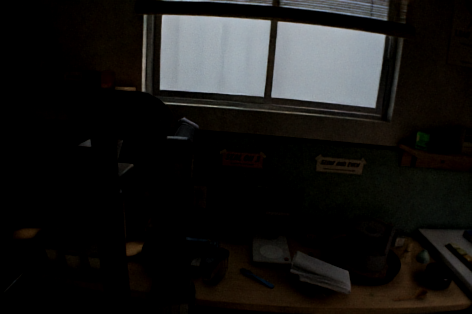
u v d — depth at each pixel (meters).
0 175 1.513
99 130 0.457
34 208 1.500
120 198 0.511
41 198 1.560
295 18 1.185
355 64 1.353
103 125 0.455
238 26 1.370
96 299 1.082
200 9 1.193
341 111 1.416
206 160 1.442
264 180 1.455
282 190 1.172
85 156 1.152
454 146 1.275
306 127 1.372
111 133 0.475
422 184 1.417
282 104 1.415
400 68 1.268
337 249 1.333
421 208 1.454
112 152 0.485
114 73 1.218
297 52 1.355
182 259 0.673
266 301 1.019
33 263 1.073
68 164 1.490
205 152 1.431
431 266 1.141
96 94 0.468
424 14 1.191
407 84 1.286
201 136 1.410
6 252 1.106
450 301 0.997
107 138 0.466
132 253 1.231
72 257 1.047
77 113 0.469
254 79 1.436
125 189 1.258
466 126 1.319
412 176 1.408
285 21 1.206
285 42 1.345
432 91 1.286
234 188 1.475
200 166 1.452
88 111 0.455
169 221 0.607
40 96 1.379
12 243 1.173
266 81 1.389
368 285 1.113
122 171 1.234
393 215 1.473
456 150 1.260
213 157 1.436
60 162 1.490
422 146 1.245
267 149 1.411
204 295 1.029
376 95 1.387
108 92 0.465
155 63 1.427
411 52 1.244
